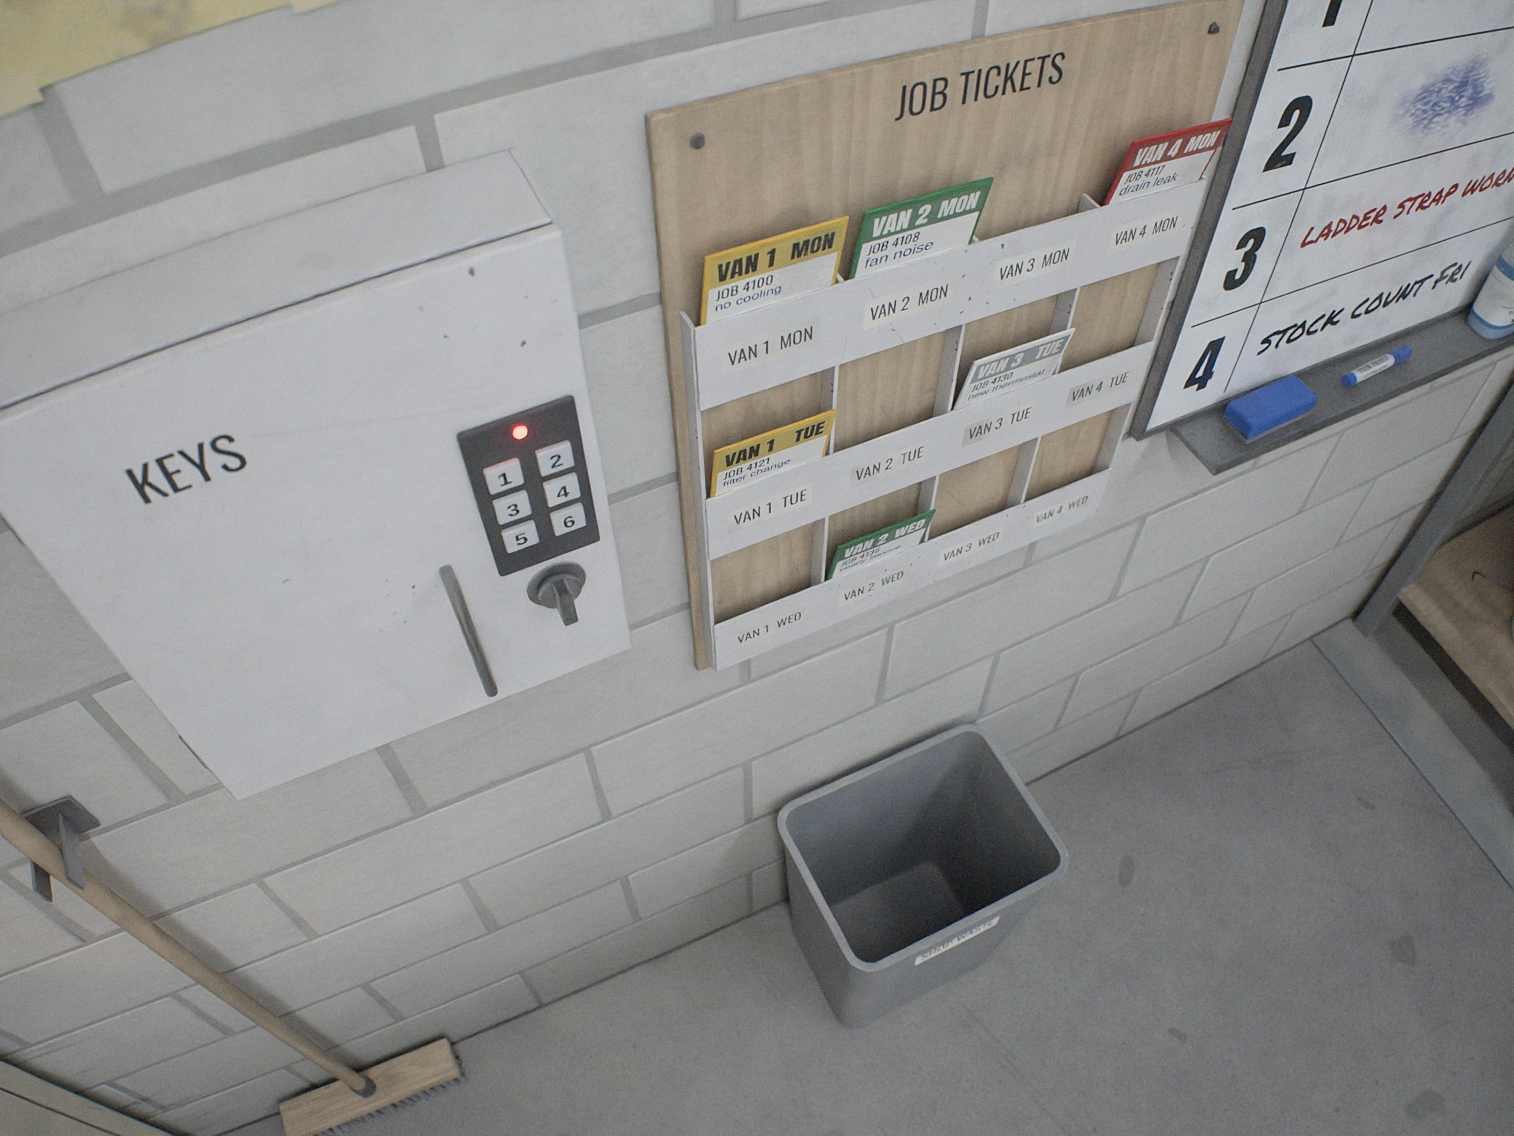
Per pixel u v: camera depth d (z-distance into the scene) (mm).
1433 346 1372
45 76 509
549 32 627
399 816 1196
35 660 798
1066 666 1733
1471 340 1381
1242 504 1582
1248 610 1947
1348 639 2278
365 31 578
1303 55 894
